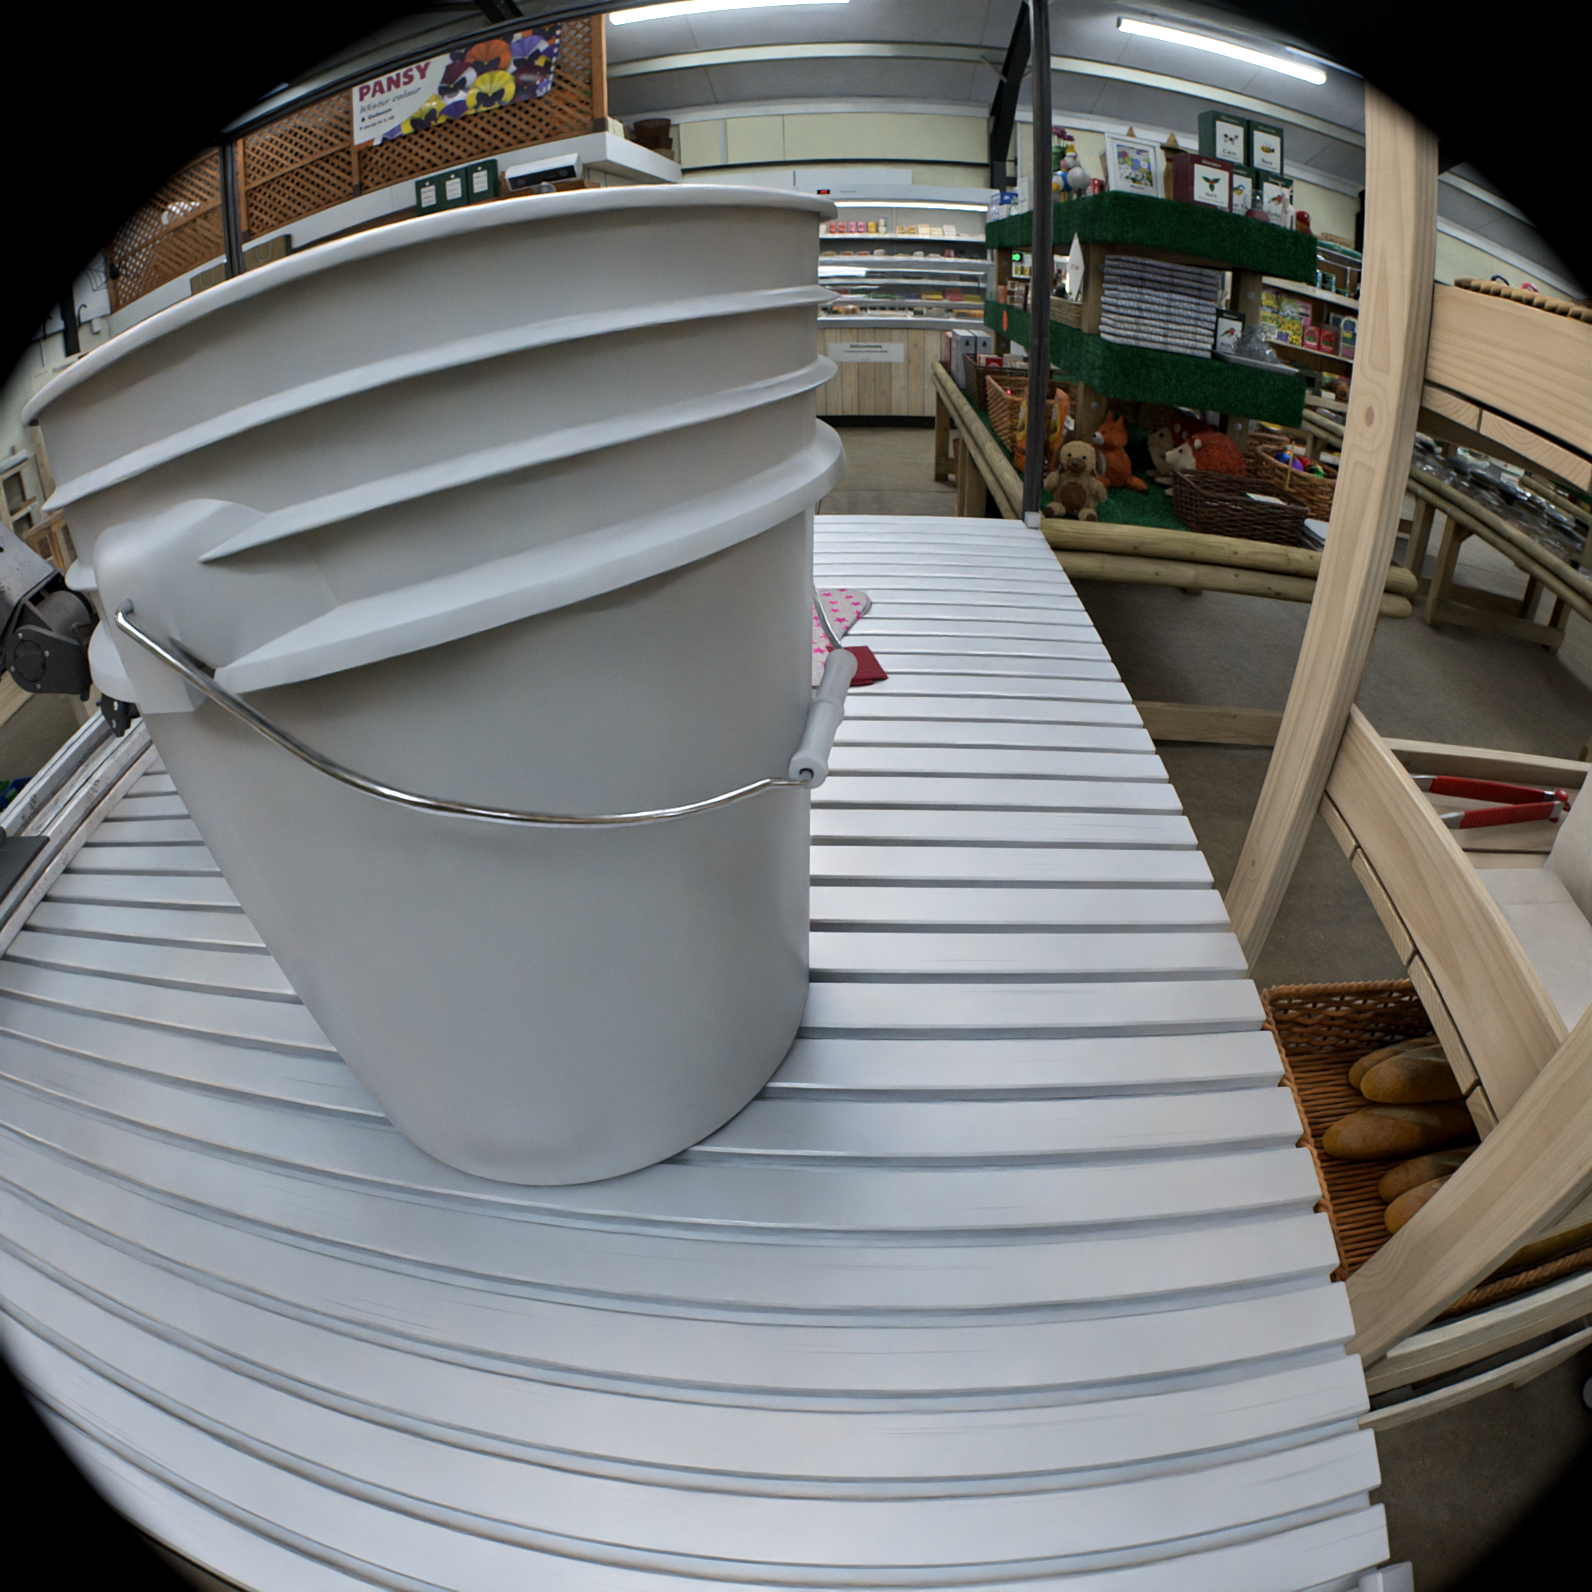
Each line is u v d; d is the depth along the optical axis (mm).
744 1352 305
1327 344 4566
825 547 964
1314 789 585
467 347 142
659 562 197
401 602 172
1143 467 2213
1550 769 596
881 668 717
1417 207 290
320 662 168
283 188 3921
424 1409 273
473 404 153
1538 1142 292
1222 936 473
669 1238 345
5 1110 353
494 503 171
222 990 457
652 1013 307
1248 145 1330
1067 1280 323
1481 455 4814
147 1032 419
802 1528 246
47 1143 343
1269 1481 239
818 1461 268
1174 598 2968
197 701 167
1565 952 419
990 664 728
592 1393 288
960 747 636
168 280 4209
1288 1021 835
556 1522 242
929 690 693
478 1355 304
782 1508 253
